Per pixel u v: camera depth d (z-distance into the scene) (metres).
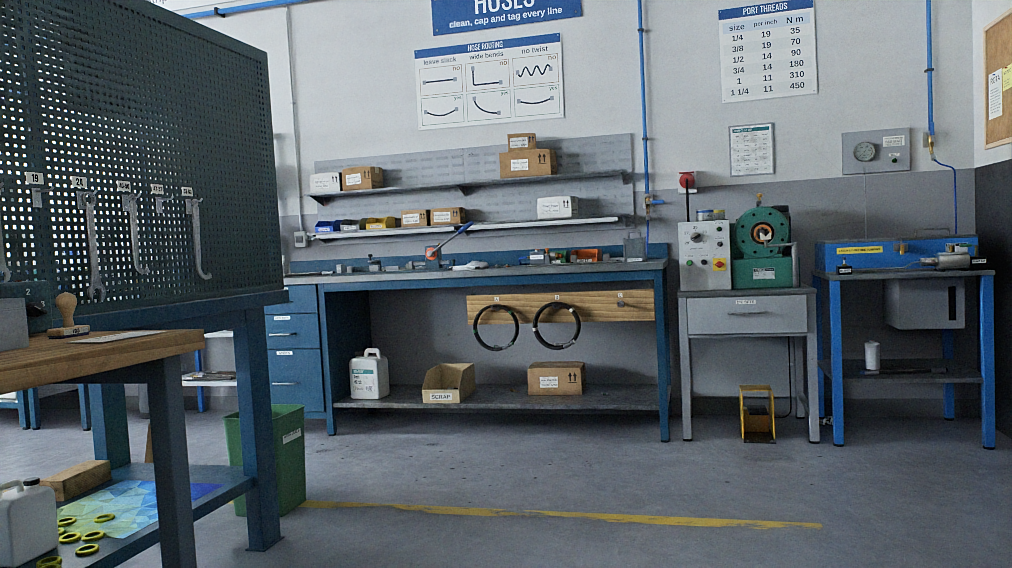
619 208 4.080
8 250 1.578
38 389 4.998
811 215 3.840
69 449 4.027
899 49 3.679
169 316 2.042
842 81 3.757
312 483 3.199
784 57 3.814
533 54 4.153
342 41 4.455
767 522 2.503
